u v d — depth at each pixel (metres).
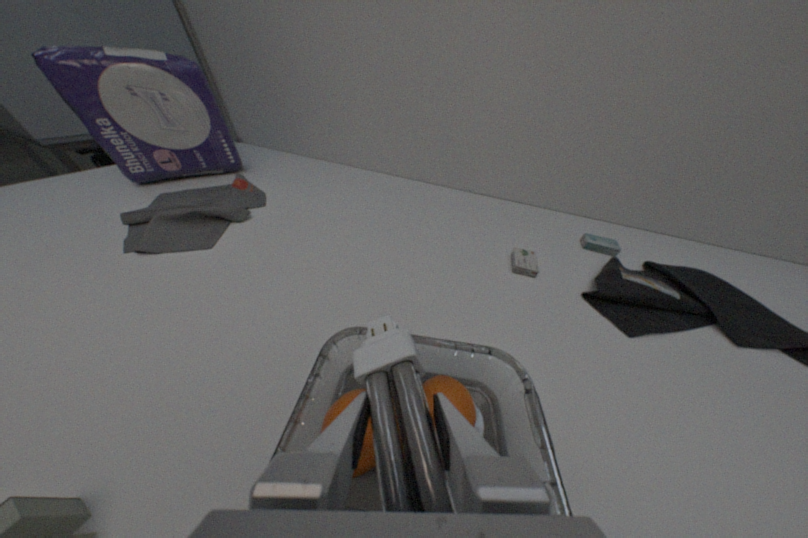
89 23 1.275
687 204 0.458
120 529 0.155
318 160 0.812
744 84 0.350
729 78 0.352
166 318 0.284
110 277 0.333
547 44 0.416
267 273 0.354
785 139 0.362
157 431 0.196
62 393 0.215
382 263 0.384
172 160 0.574
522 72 0.452
